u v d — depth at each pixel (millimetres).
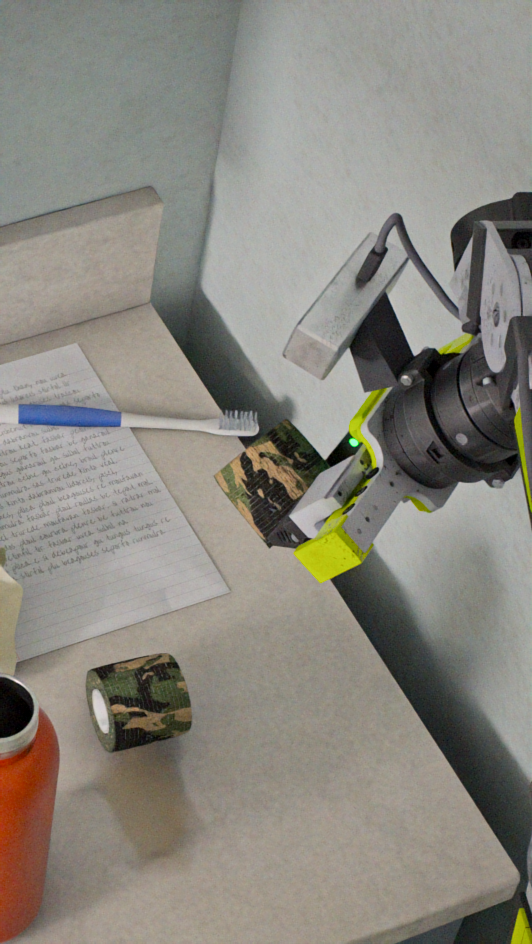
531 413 1083
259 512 1336
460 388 1217
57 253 1684
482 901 1493
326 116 1540
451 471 1239
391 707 1564
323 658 1585
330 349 1209
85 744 1536
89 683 1529
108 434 1691
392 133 1468
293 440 1335
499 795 1602
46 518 1643
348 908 1473
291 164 1606
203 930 1460
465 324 1242
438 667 1629
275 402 1744
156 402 1712
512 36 1312
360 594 1709
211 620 1599
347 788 1525
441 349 1351
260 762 1534
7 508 1646
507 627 1522
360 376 1255
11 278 1684
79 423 1686
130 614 1598
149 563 1624
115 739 1499
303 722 1554
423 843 1504
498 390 1160
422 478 1258
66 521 1642
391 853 1498
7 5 1517
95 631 1588
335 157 1545
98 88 1608
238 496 1341
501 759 1584
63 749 1533
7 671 1550
